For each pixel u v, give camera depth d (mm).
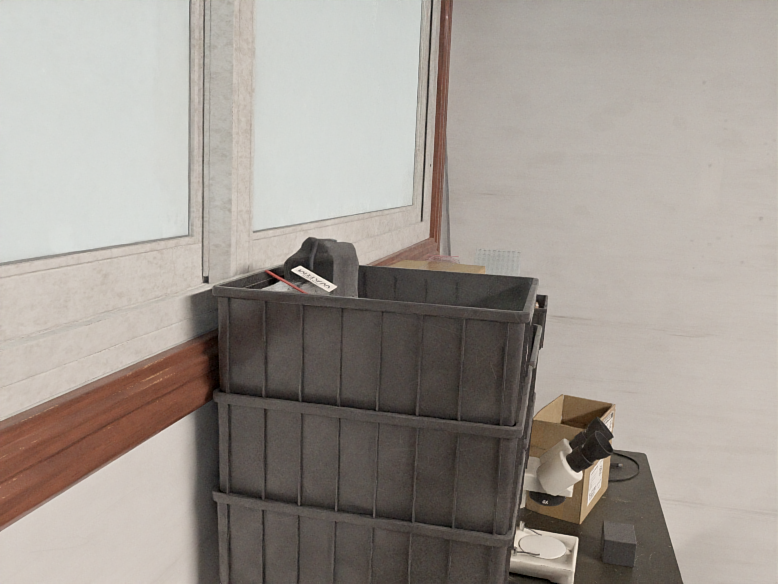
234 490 628
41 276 513
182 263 707
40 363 447
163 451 598
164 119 672
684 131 1689
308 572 622
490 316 546
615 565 1255
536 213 1800
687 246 1725
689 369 1764
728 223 1695
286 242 879
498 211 1823
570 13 1712
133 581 567
